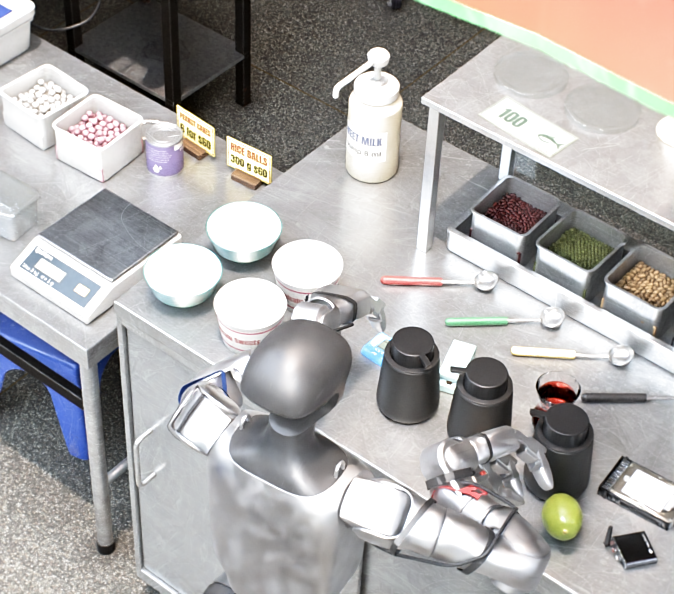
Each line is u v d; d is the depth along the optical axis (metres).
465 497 2.200
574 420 2.400
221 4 4.850
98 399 3.112
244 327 2.703
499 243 2.802
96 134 3.276
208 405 2.209
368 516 2.110
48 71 3.397
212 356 2.660
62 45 4.682
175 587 3.202
